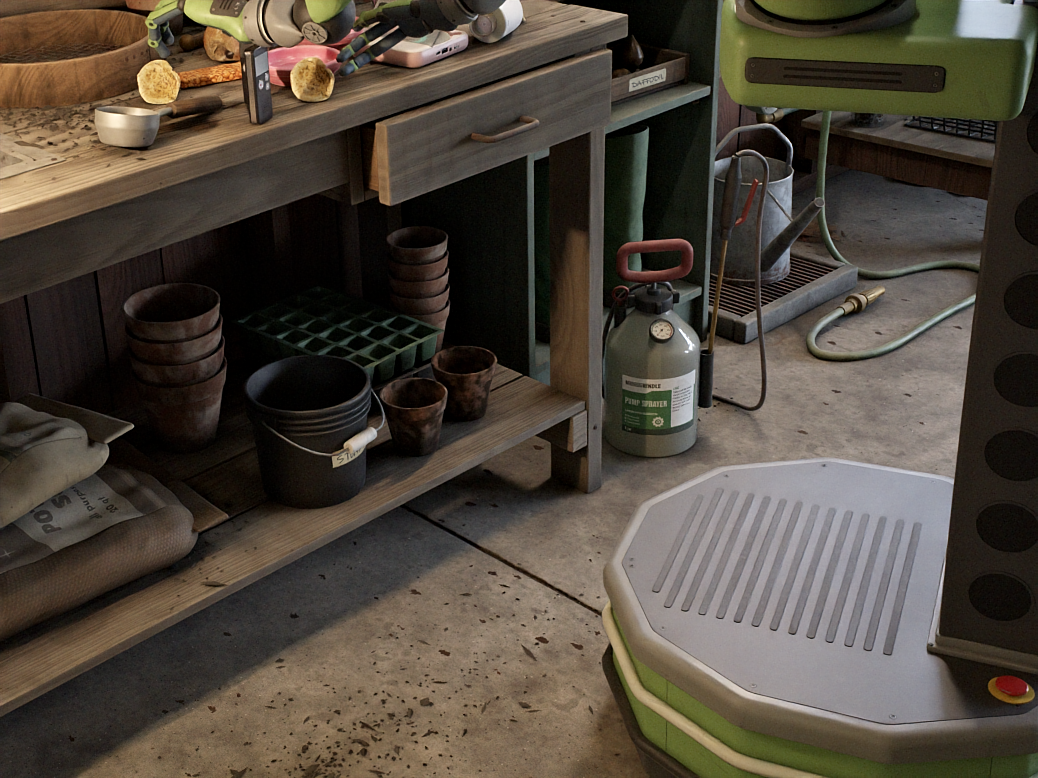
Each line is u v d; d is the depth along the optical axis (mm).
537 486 2834
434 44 2278
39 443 2255
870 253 3690
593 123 2435
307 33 1935
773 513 2238
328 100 2137
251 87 2034
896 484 2292
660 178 3258
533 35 2373
